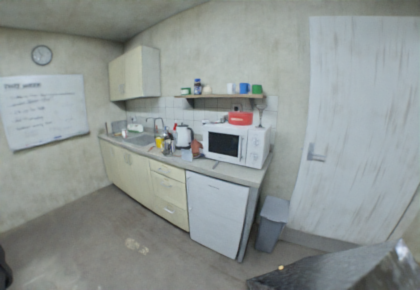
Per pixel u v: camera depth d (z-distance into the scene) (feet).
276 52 3.474
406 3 1.325
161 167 4.313
